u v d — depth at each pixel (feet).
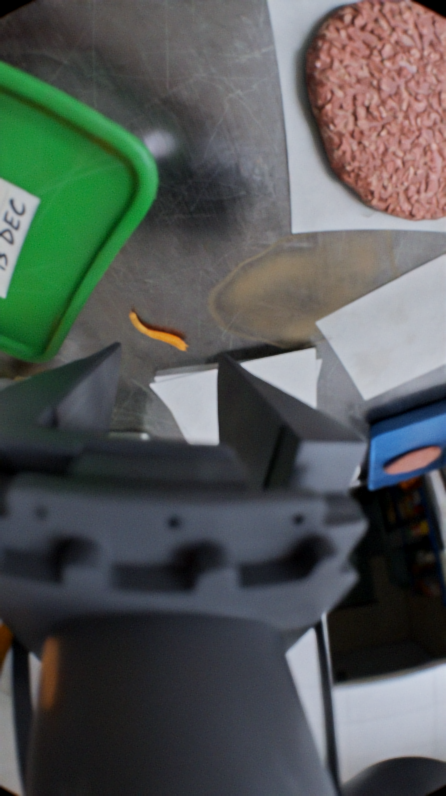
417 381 0.797
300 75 0.204
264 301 0.545
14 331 0.327
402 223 0.382
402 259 0.447
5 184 0.169
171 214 0.386
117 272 0.467
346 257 0.456
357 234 0.414
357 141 0.257
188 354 0.666
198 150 0.302
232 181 0.345
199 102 0.242
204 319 0.579
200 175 0.335
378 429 0.975
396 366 0.728
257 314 0.571
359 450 0.205
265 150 0.304
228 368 0.360
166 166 0.319
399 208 0.333
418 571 9.715
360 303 0.543
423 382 0.803
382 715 3.253
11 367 0.650
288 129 0.273
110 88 0.208
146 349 0.643
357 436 0.213
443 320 0.571
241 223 0.406
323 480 0.211
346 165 0.289
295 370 0.695
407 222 0.379
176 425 0.952
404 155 0.257
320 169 0.321
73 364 0.260
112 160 0.178
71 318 0.309
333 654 12.033
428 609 9.145
